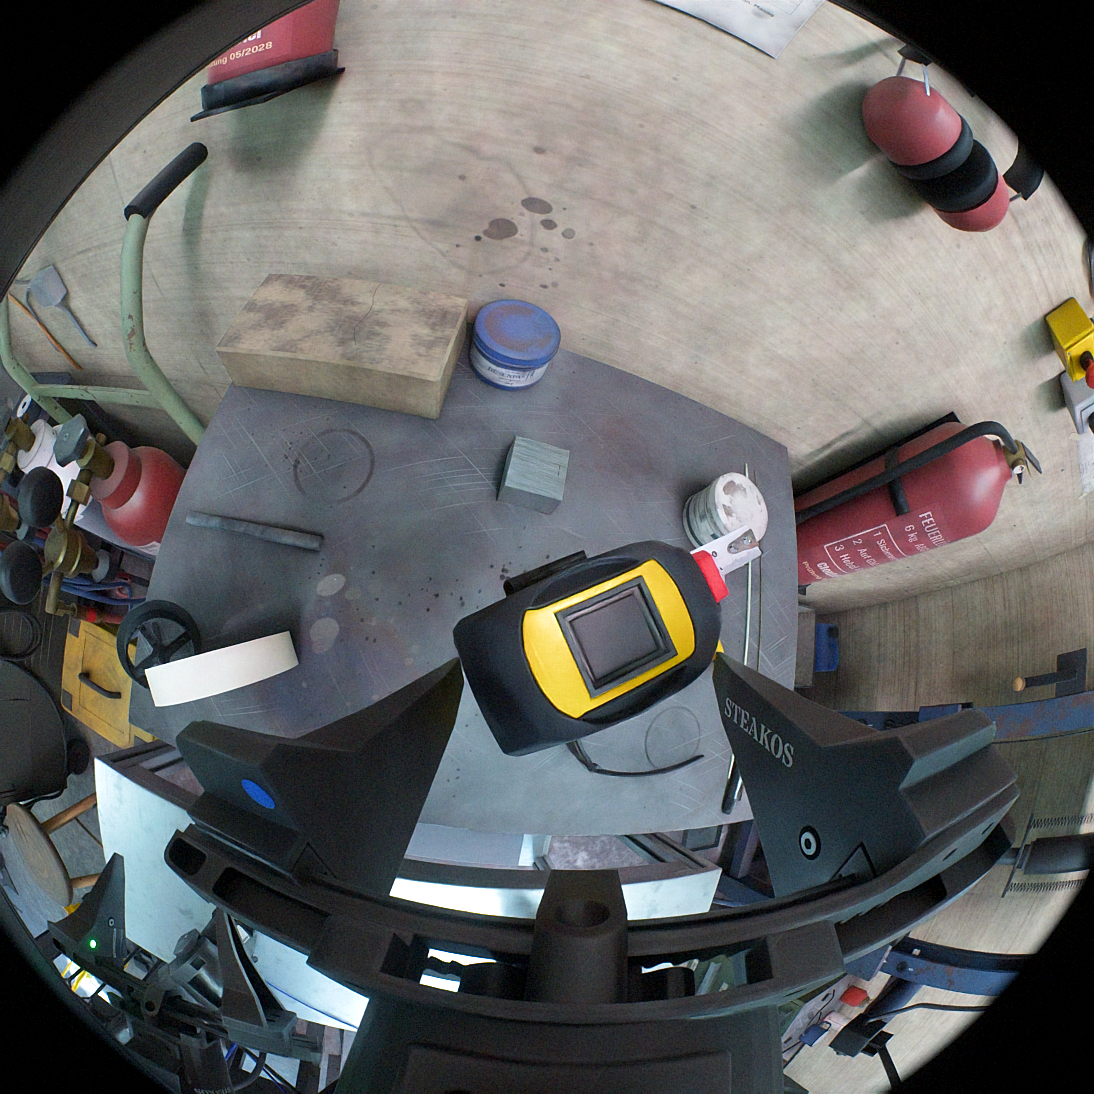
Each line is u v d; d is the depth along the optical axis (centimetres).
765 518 36.6
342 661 29.6
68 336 33.8
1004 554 53.5
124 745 58.2
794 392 41.5
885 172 11.3
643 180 22.3
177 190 18.2
